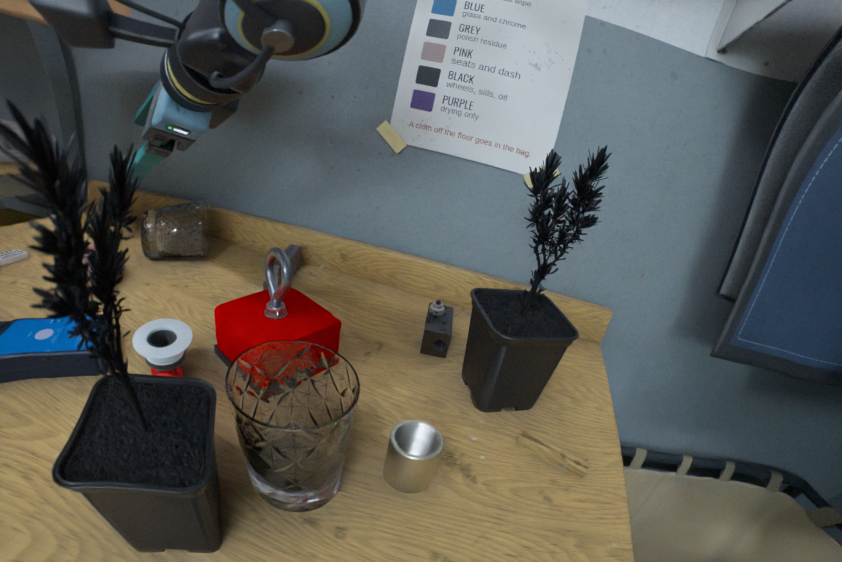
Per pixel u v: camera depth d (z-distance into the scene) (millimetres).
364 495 292
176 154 628
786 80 378
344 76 520
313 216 615
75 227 114
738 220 463
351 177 578
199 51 169
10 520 197
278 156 589
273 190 613
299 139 571
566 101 471
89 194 684
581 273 556
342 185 585
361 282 596
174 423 200
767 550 571
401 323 520
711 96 411
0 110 695
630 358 587
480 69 478
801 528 536
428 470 291
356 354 448
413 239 594
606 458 359
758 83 387
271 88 548
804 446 567
